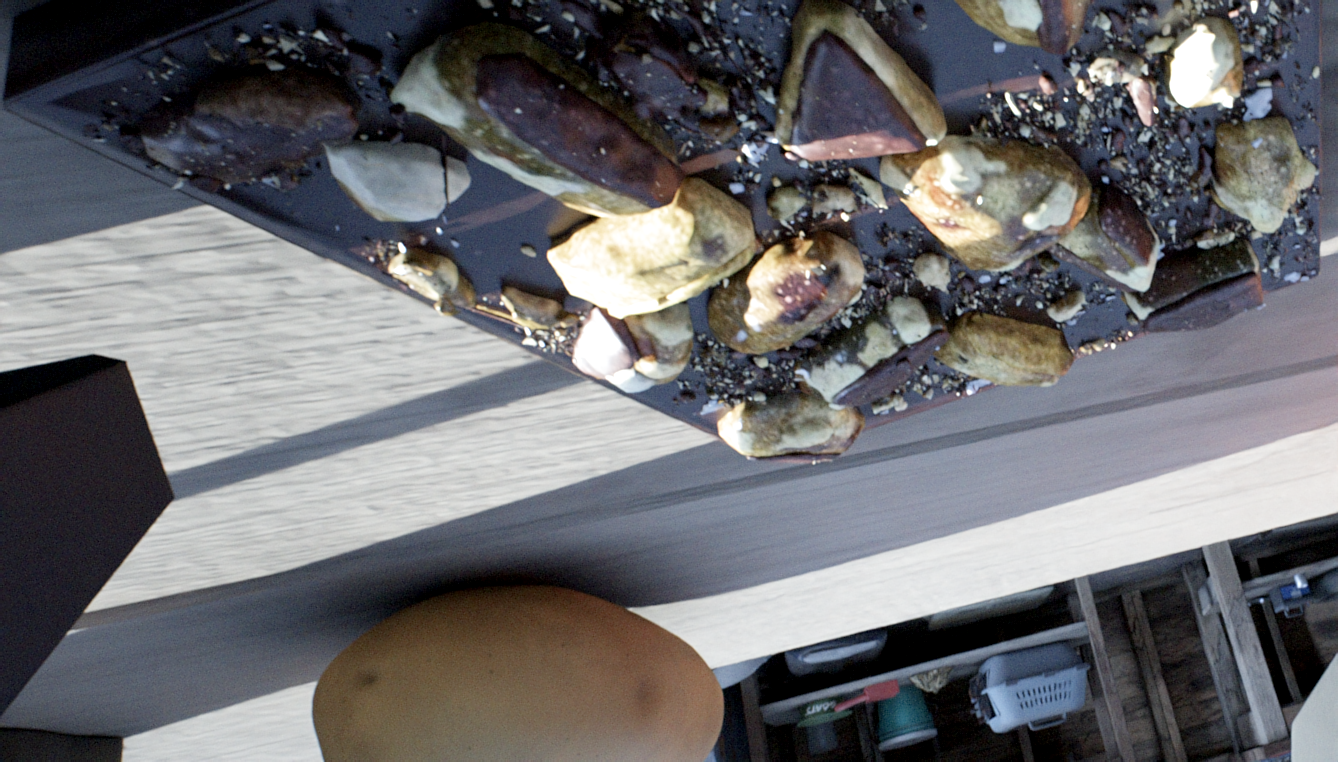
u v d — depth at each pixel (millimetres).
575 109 78
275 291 104
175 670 192
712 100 84
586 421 148
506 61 73
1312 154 123
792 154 92
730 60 84
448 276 95
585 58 79
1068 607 4281
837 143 89
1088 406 207
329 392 123
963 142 100
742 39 82
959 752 4070
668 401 134
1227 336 188
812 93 84
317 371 119
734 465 178
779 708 3446
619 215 88
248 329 108
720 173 96
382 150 81
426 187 82
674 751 211
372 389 125
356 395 125
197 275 99
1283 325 191
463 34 73
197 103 70
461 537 178
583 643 184
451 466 149
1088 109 102
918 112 89
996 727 3685
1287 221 137
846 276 110
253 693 217
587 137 80
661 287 99
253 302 105
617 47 75
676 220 94
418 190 82
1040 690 3686
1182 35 96
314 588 176
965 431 201
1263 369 211
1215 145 116
